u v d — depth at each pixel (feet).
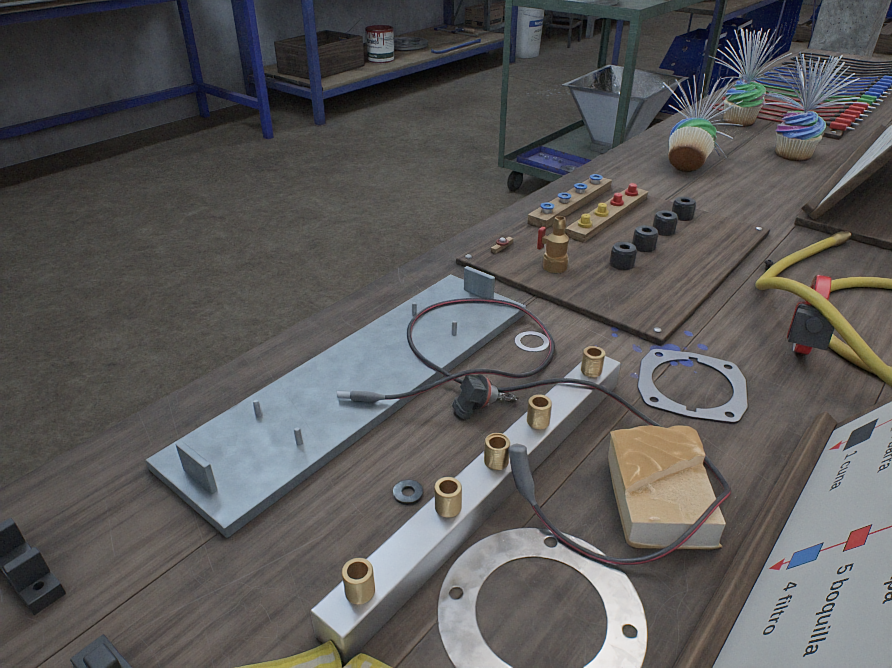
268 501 1.724
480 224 3.101
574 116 12.750
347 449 1.907
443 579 1.560
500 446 1.730
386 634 1.449
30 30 10.179
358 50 12.980
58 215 9.130
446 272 2.735
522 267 2.710
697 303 2.491
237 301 7.338
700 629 1.355
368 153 11.104
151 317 7.077
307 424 1.934
